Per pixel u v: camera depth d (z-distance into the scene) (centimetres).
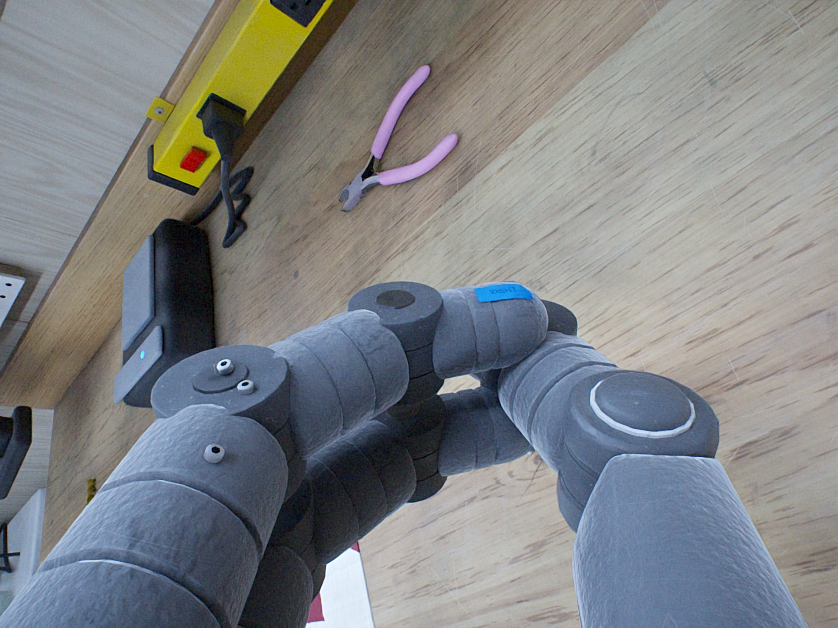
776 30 21.5
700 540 7.3
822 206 19.1
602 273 24.5
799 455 18.1
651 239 23.3
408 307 11.5
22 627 5.4
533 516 24.4
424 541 28.5
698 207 22.2
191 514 6.8
